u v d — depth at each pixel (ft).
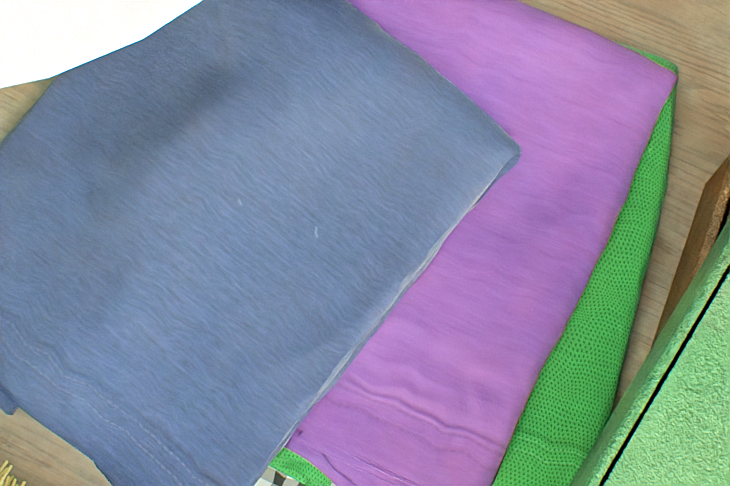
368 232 1.597
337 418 1.587
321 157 1.626
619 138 1.656
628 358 1.677
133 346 1.578
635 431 1.366
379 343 1.594
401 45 1.653
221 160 1.612
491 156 1.588
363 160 1.624
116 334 1.573
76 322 1.582
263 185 1.615
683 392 1.377
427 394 1.574
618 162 1.650
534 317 1.580
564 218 1.633
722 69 1.777
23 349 1.589
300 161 1.623
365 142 1.627
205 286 1.592
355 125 1.629
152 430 1.590
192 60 1.680
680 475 1.355
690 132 1.754
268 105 1.625
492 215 1.648
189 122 1.631
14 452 1.638
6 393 1.598
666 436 1.365
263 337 1.574
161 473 1.582
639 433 1.366
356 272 1.579
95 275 1.597
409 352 1.589
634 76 1.662
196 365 1.583
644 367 1.470
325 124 1.628
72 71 1.716
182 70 1.678
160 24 1.188
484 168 1.587
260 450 1.552
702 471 1.357
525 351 1.564
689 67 1.778
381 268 1.576
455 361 1.578
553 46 1.668
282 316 1.577
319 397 1.576
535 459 1.588
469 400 1.560
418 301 1.605
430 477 1.544
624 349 1.636
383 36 1.654
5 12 1.103
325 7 1.663
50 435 1.643
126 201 1.609
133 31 1.176
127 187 1.615
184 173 1.607
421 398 1.574
